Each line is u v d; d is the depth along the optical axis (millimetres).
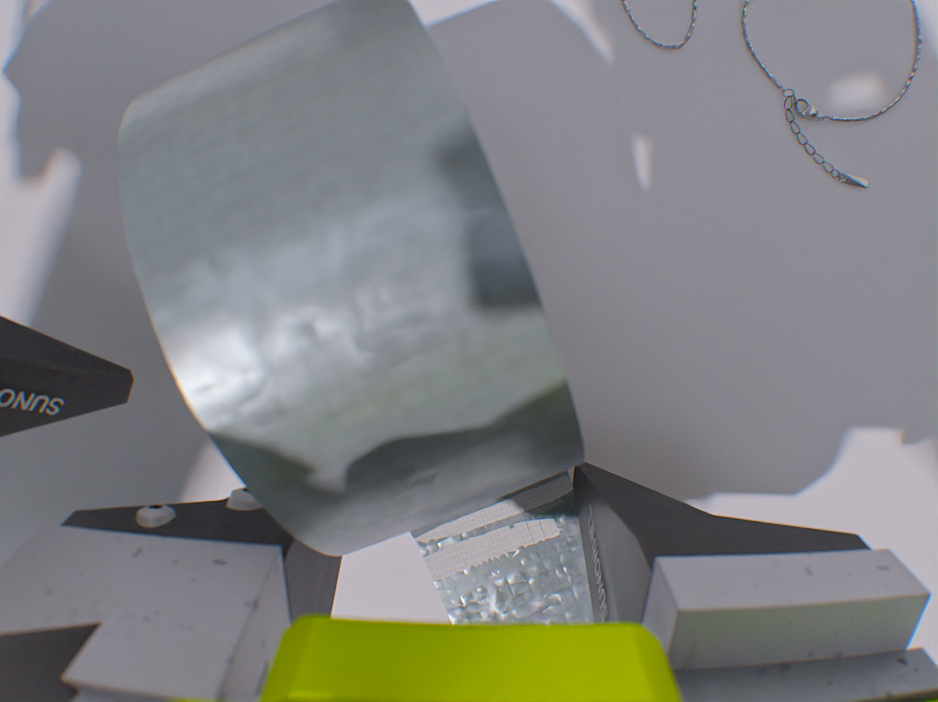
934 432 147
